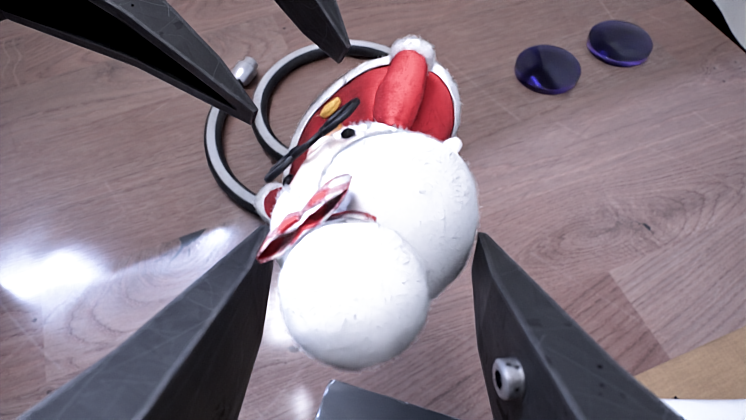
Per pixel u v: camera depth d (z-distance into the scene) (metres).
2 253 0.471
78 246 0.472
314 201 0.077
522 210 0.477
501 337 0.084
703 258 0.446
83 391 0.061
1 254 0.470
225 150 0.526
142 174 0.513
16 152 0.533
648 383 0.389
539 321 0.075
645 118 0.530
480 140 0.522
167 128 0.544
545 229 0.466
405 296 0.072
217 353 0.077
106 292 0.447
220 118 0.529
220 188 0.501
